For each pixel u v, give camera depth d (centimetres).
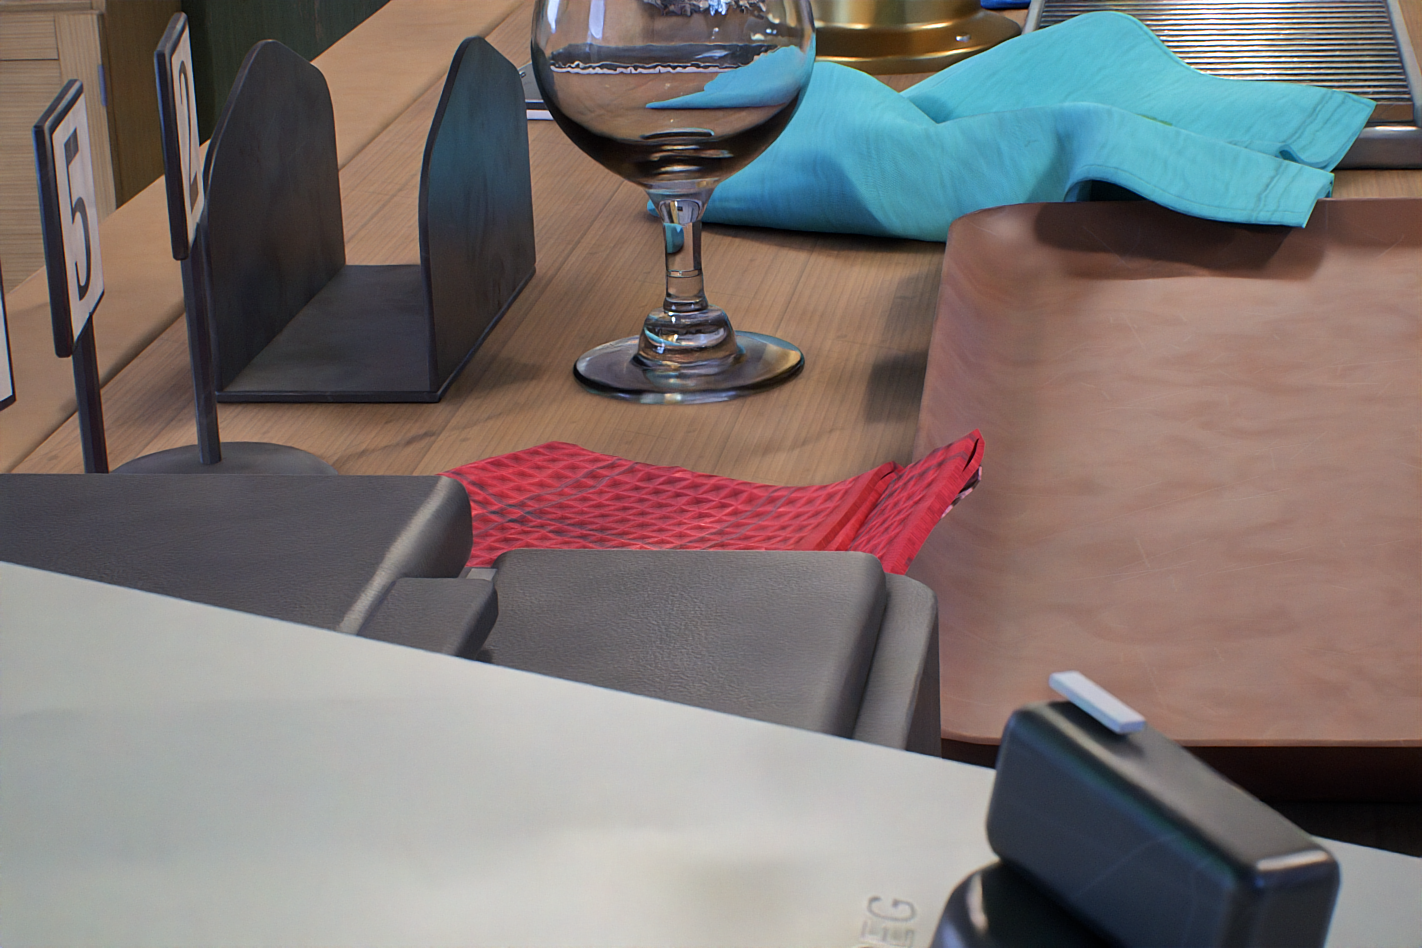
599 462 85.7
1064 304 103.0
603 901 22.4
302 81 106.2
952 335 95.3
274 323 103.2
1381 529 81.7
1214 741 64.9
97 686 24.3
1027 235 108.0
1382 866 25.0
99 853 21.9
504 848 22.9
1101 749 20.0
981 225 107.4
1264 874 18.8
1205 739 65.0
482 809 23.4
